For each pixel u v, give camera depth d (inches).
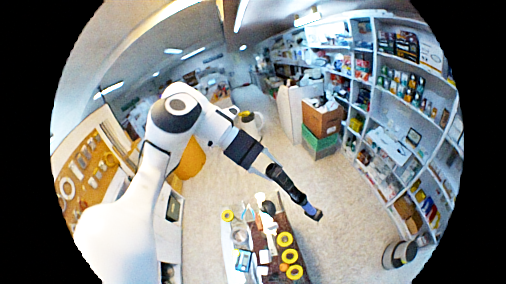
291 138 94.23
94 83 23.71
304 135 83.92
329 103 56.50
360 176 59.11
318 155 76.13
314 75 65.01
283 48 98.66
